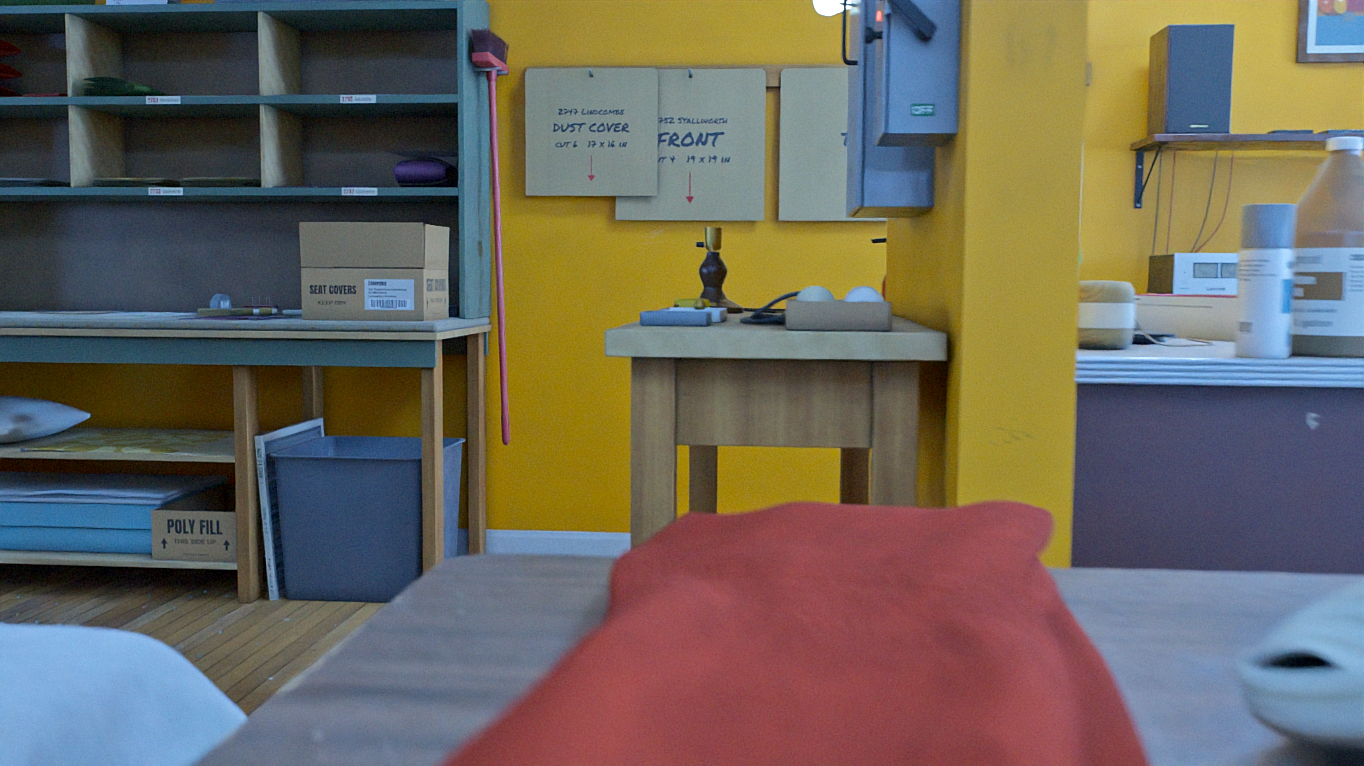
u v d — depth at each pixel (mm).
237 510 3688
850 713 546
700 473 2738
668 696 552
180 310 4275
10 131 4274
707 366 1721
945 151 1761
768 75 4027
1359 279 1646
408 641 807
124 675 953
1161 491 1694
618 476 4201
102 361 3664
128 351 3655
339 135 4176
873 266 4069
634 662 561
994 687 556
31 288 4314
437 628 837
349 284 3605
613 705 521
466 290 3867
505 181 4150
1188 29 3654
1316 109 3910
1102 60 3953
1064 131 1530
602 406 4185
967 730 509
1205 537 1694
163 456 3693
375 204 4185
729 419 1725
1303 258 1682
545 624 849
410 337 3558
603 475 4205
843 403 1709
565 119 4067
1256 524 1687
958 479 1577
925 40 1625
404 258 3582
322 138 4182
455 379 4221
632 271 4139
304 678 732
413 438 4128
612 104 4049
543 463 4219
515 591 937
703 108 4043
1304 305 1684
